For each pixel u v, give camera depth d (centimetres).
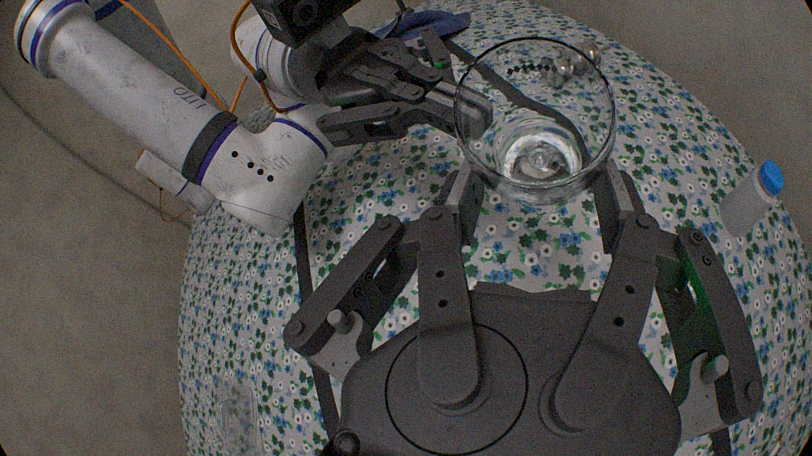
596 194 9.8
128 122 19.2
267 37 19.8
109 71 15.2
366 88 16.8
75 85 12.9
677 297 5.4
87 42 11.5
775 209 11.8
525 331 5.4
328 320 7.3
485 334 5.7
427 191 39.2
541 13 49.7
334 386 31.3
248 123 89.4
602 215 8.7
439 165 40.4
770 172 8.5
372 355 6.2
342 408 5.4
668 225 22.1
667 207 22.9
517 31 49.2
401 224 9.8
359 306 8.5
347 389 5.6
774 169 8.1
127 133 20.3
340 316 7.3
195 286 57.2
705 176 20.9
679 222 21.4
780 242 10.3
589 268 25.3
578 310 5.2
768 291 10.3
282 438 29.9
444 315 5.8
